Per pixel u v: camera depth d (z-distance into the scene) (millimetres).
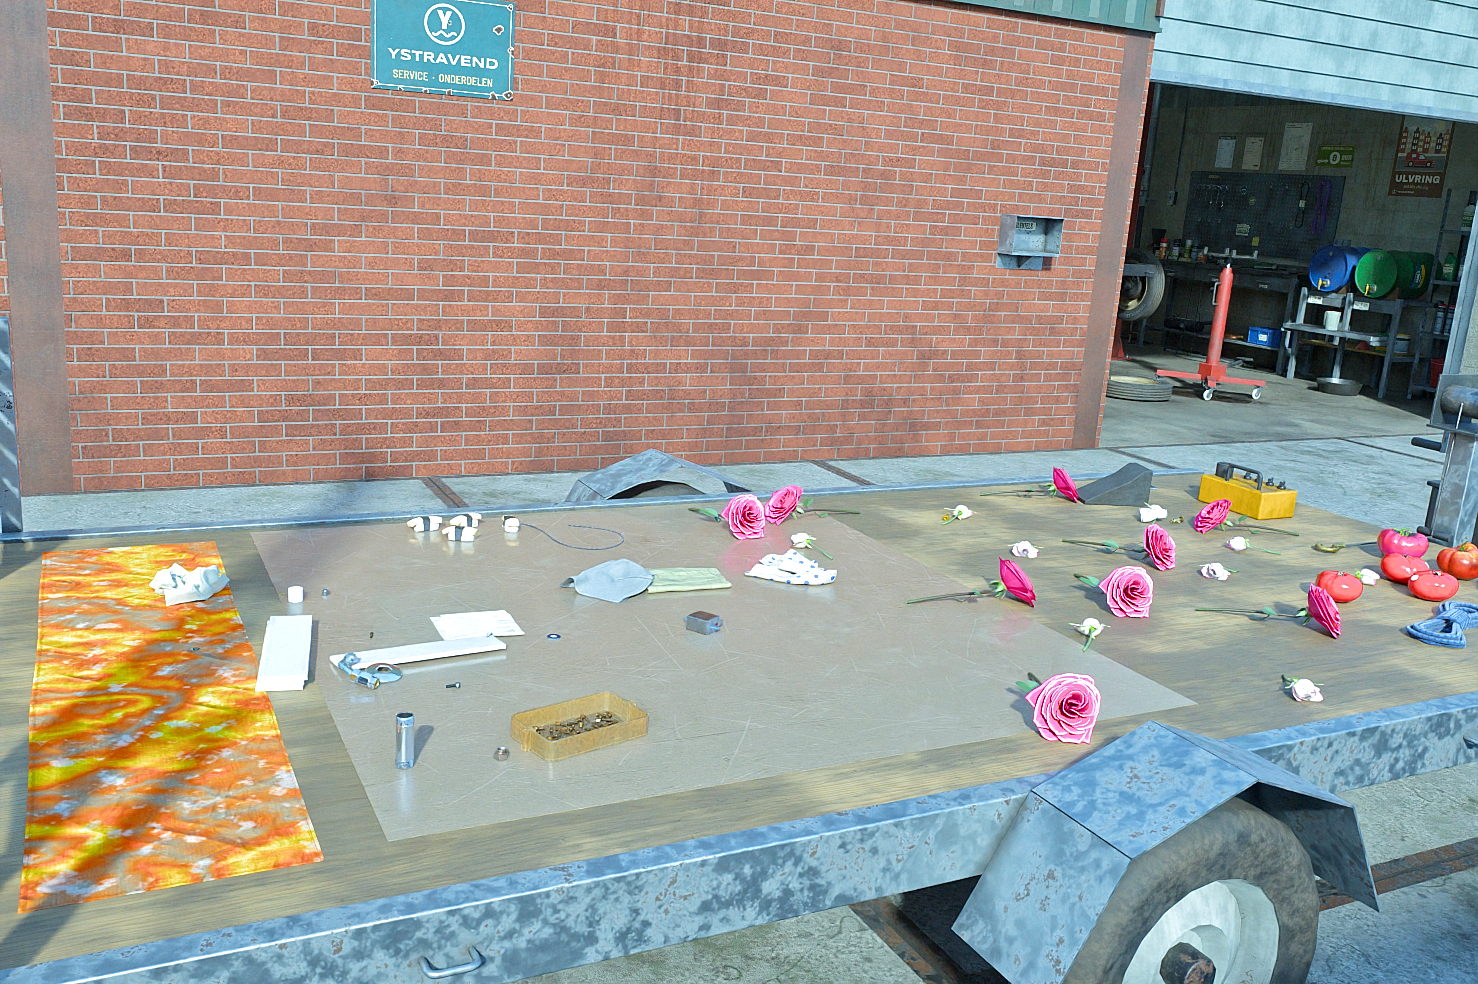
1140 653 2569
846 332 6538
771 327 6335
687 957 2342
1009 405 7134
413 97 5310
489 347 5714
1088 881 1757
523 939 1568
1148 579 2814
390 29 5201
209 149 5014
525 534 3093
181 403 5193
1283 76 7934
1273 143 12034
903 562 3080
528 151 5580
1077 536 3435
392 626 2429
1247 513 3788
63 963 1360
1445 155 10532
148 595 2502
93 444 5083
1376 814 3100
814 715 2157
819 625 2599
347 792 1790
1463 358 9235
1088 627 2634
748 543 3149
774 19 5946
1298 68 7956
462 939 1529
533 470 5951
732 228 6109
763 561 2987
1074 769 1922
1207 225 12758
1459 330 9324
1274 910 1968
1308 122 11683
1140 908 1801
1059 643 2592
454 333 5628
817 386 6538
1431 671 2583
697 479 6034
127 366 5070
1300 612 2783
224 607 2467
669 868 1641
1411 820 3081
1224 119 12532
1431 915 2662
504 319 5714
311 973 1451
